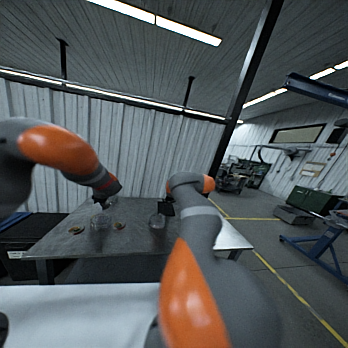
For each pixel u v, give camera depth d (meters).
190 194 0.428
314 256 1.561
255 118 6.202
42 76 0.826
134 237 0.744
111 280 0.974
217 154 1.284
